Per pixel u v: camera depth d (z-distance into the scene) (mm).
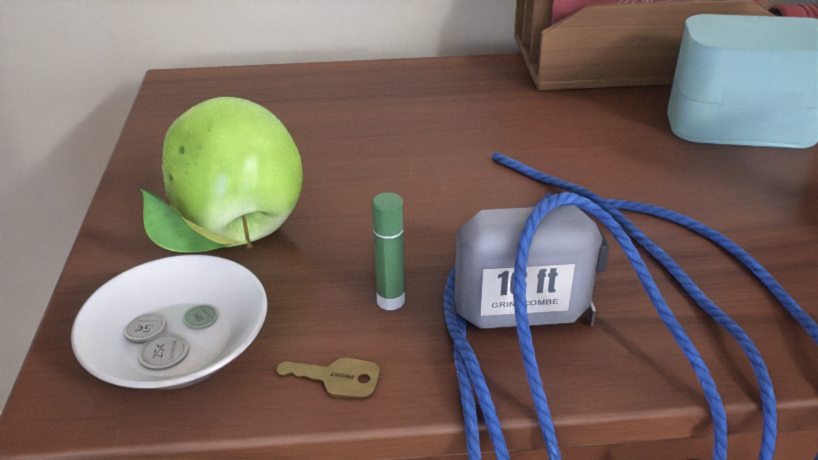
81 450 357
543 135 572
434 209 501
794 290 436
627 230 475
